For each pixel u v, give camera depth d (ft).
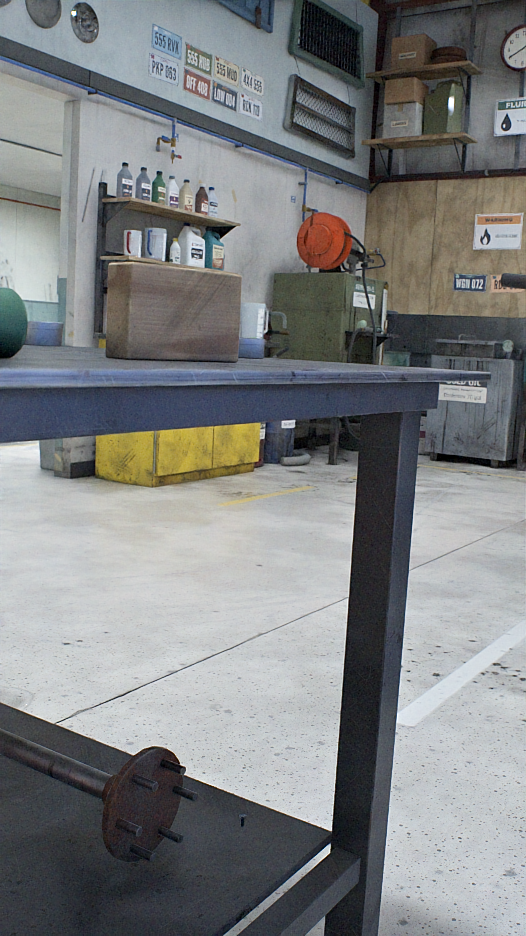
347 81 25.101
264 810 4.278
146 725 6.732
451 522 15.534
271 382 2.430
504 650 8.875
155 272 2.721
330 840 4.097
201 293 2.858
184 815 4.193
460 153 25.689
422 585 11.225
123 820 3.601
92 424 2.061
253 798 5.720
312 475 20.355
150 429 2.234
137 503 15.797
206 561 11.892
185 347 2.843
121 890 3.580
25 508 14.814
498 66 24.816
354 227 26.662
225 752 6.354
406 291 26.642
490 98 24.957
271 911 3.574
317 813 5.571
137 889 3.593
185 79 19.480
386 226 26.812
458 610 10.200
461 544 13.770
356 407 3.144
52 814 4.132
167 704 7.146
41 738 4.916
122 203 17.305
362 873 4.012
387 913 4.584
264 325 22.099
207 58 20.011
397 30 25.961
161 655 8.257
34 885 3.576
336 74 24.438
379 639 3.863
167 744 6.431
